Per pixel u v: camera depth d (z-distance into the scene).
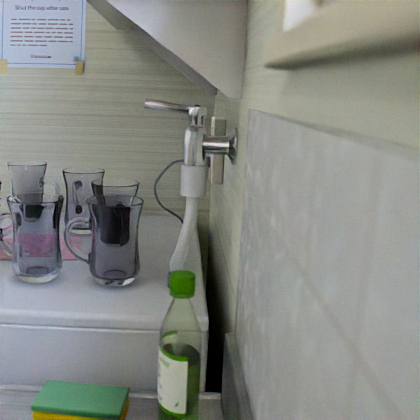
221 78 0.704
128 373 0.729
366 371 0.214
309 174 0.323
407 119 0.198
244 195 0.628
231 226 0.816
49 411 0.587
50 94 1.256
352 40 0.198
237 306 0.655
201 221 1.345
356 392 0.224
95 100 1.266
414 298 0.174
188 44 0.692
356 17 0.192
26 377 0.722
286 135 0.396
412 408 0.169
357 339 0.227
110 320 0.711
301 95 0.377
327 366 0.269
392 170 0.197
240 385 0.553
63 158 1.291
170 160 1.308
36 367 0.720
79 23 1.222
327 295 0.275
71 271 0.868
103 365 0.724
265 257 0.469
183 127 1.292
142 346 0.721
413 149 0.192
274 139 0.445
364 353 0.217
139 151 1.299
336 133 0.272
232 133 0.772
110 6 0.860
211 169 0.982
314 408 0.288
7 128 1.267
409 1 0.145
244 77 0.717
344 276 0.249
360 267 0.228
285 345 0.371
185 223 0.790
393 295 0.191
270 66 0.393
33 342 0.711
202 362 0.732
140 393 0.680
